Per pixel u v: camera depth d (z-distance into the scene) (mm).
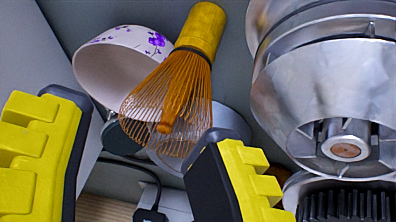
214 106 353
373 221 220
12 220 61
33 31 306
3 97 285
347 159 176
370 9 152
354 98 147
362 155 170
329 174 193
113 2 288
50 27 335
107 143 338
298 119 162
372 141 217
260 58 187
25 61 302
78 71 298
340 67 148
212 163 103
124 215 688
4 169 67
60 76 350
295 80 160
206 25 248
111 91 329
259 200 96
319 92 153
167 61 224
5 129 73
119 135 336
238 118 361
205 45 239
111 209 699
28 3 295
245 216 91
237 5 258
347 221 230
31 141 74
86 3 297
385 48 143
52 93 88
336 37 177
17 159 71
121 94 333
